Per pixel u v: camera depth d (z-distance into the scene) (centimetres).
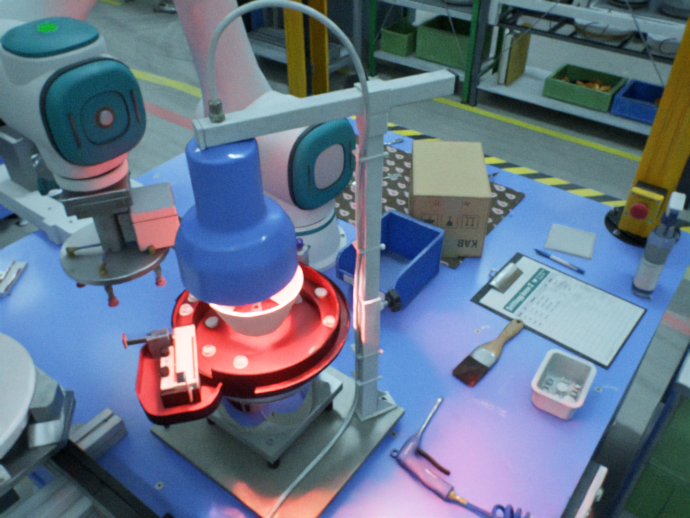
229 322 90.9
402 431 114.4
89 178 81.1
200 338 98.1
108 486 97.2
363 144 75.5
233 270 72.1
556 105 370.8
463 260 152.5
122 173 84.0
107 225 88.9
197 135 67.1
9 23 79.5
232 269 72.1
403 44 414.5
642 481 155.3
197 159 67.3
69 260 90.7
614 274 148.1
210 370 87.5
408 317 137.4
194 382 86.0
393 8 438.2
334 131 130.0
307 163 127.5
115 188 84.3
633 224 156.5
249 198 71.1
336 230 151.7
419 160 153.8
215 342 97.0
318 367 91.0
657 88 364.2
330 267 150.5
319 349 90.2
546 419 116.3
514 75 395.9
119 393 121.6
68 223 155.2
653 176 147.0
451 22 379.7
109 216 88.2
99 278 87.6
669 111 137.6
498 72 408.9
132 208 88.1
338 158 135.3
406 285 135.2
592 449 111.3
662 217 131.6
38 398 94.6
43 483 178.1
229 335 97.6
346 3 431.2
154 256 91.3
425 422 114.7
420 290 142.7
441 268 150.2
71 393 102.2
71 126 71.2
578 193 175.0
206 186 68.9
